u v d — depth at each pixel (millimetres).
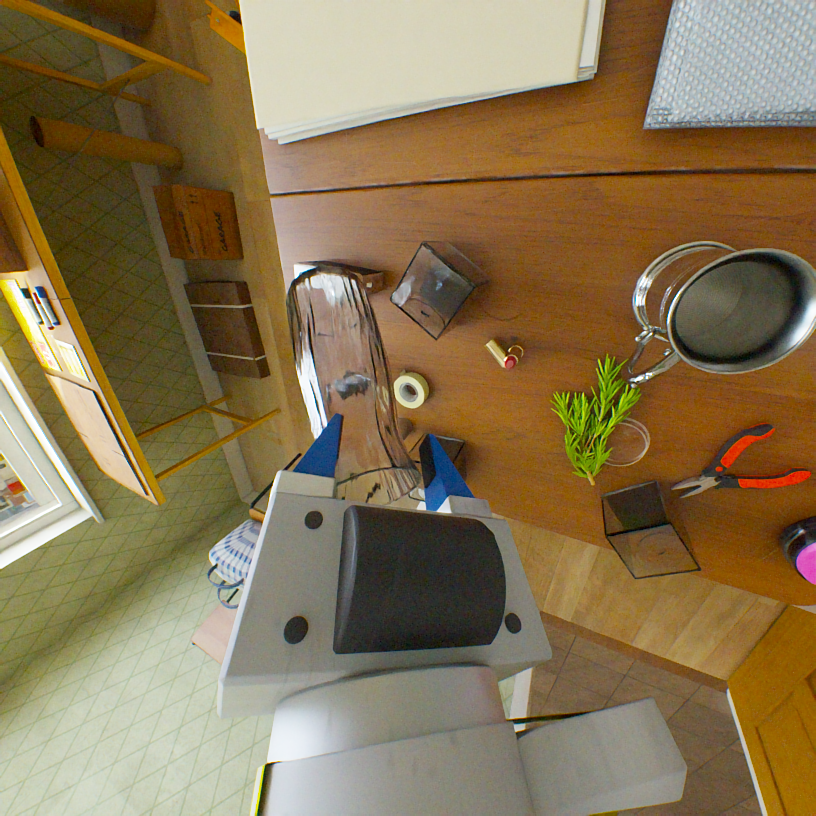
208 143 1333
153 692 1310
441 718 71
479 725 74
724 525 387
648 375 245
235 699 77
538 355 397
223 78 1183
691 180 274
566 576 1508
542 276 358
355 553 83
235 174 1343
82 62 1193
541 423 433
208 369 1956
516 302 381
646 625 1433
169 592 1719
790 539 347
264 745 1180
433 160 353
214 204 1325
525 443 456
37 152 1141
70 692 1285
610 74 267
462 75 288
